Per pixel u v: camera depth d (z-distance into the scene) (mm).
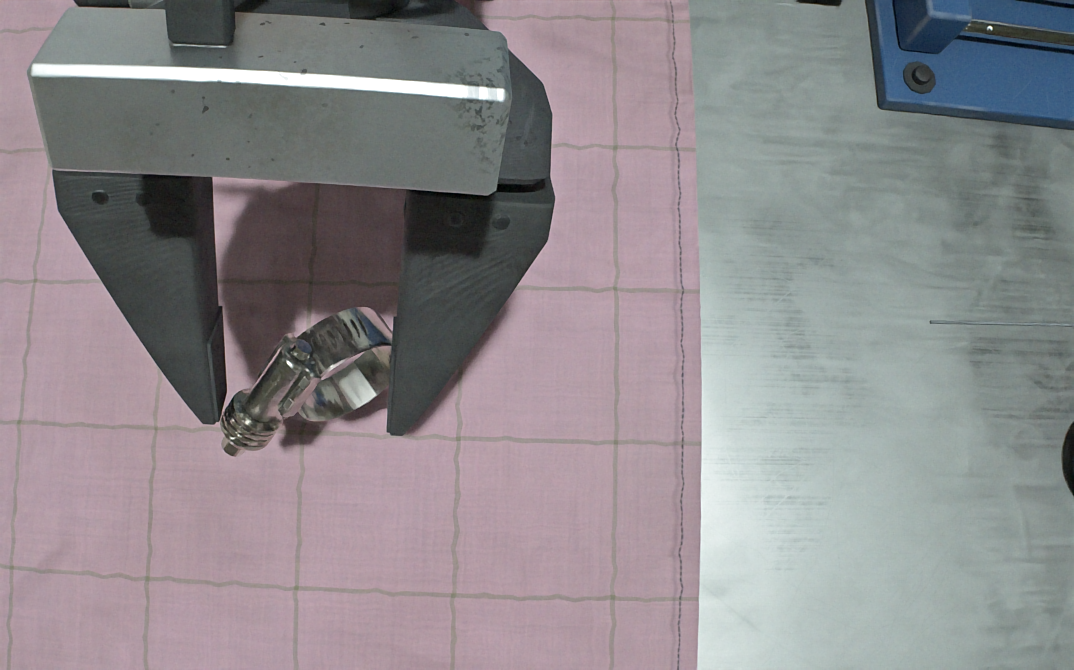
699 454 421
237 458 421
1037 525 417
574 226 436
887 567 415
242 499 418
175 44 160
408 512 418
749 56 450
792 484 420
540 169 231
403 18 205
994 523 417
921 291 433
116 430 423
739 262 435
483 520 417
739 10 454
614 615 411
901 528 417
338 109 162
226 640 409
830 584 414
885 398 426
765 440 423
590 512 418
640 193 439
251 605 412
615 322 430
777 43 451
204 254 254
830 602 413
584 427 423
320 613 411
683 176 440
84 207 232
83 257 434
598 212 437
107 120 161
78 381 426
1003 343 430
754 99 447
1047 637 409
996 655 408
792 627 411
